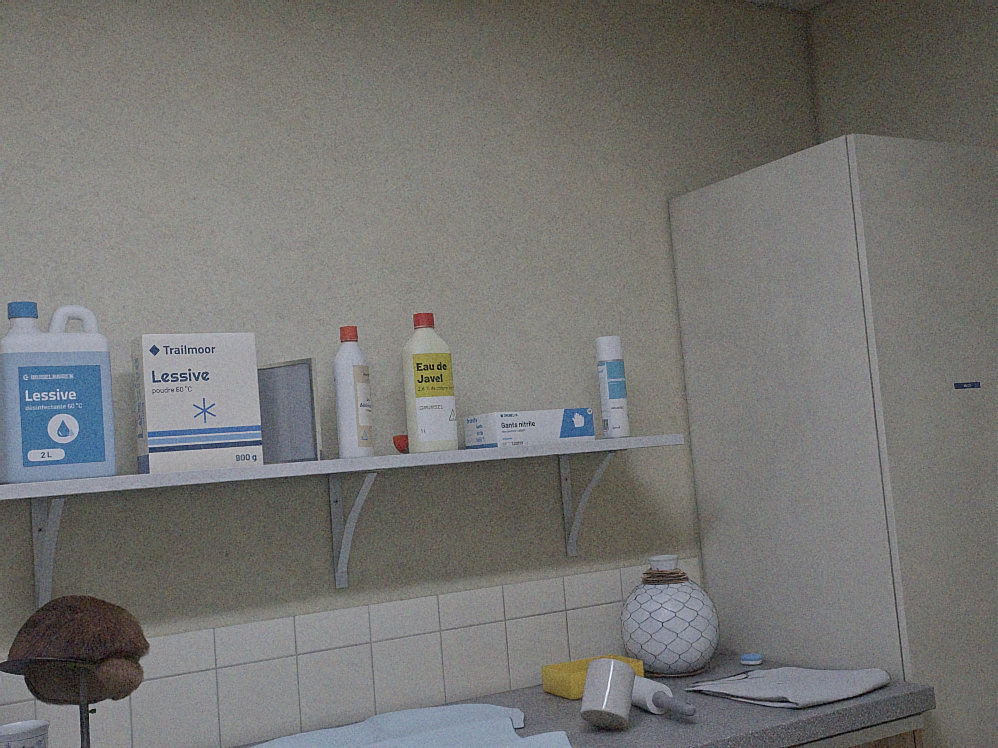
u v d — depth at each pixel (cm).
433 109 242.4
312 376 206.6
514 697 228.8
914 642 217.5
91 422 183.7
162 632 203.3
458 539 234.6
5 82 200.0
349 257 229.1
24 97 201.3
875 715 202.1
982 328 237.2
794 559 240.6
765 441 246.7
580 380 254.0
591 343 256.6
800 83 298.6
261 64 224.1
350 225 229.9
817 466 234.3
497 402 242.7
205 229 214.9
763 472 247.5
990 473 233.6
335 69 231.9
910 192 230.5
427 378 215.9
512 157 251.2
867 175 224.7
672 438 231.9
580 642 245.9
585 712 193.3
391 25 239.5
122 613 160.5
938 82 268.1
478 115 247.9
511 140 251.6
